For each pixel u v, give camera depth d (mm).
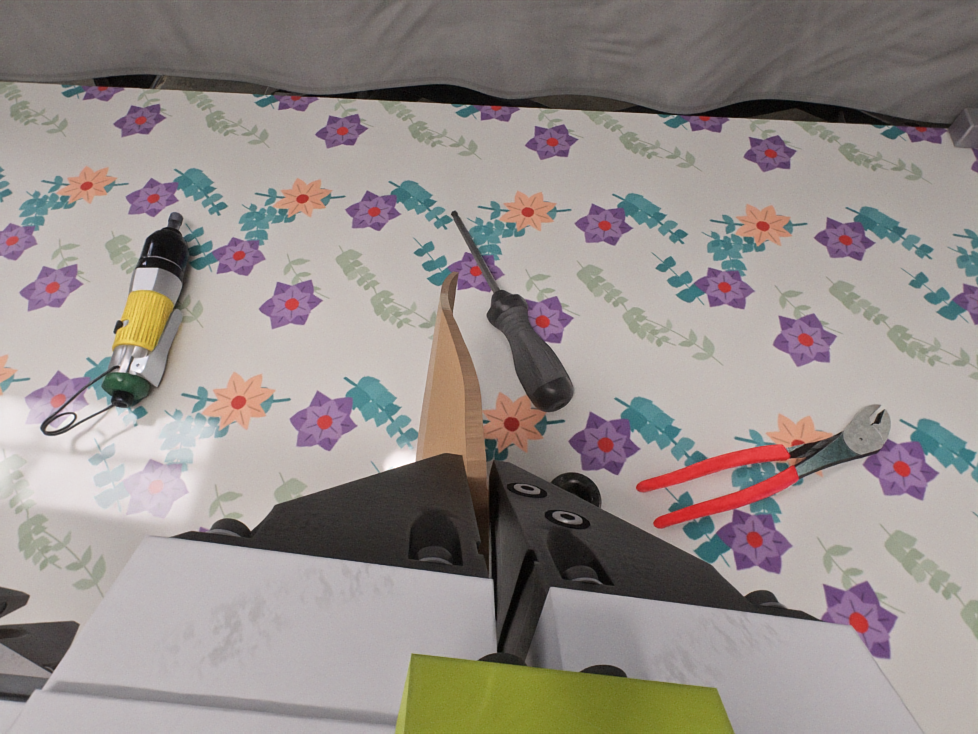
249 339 512
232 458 461
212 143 626
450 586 74
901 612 403
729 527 431
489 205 580
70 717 52
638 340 506
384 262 549
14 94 667
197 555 71
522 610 93
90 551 429
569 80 639
